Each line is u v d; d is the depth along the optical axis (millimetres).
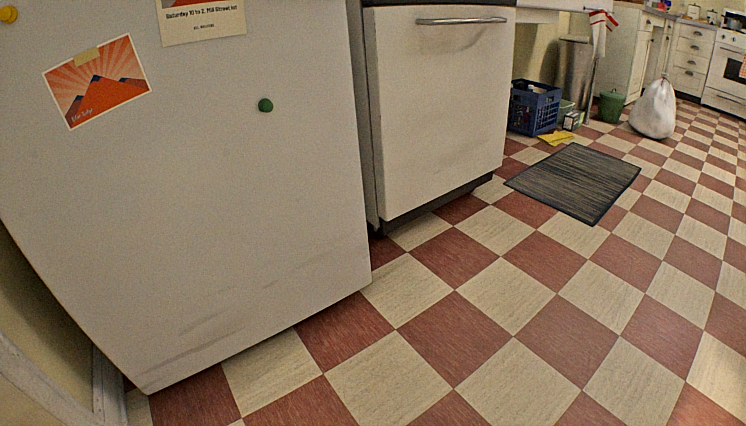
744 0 2029
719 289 798
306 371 784
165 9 400
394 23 739
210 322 694
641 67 2218
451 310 916
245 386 748
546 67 2392
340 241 824
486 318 879
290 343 858
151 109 455
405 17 747
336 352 829
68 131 386
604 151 1719
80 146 407
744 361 573
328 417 679
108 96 405
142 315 584
